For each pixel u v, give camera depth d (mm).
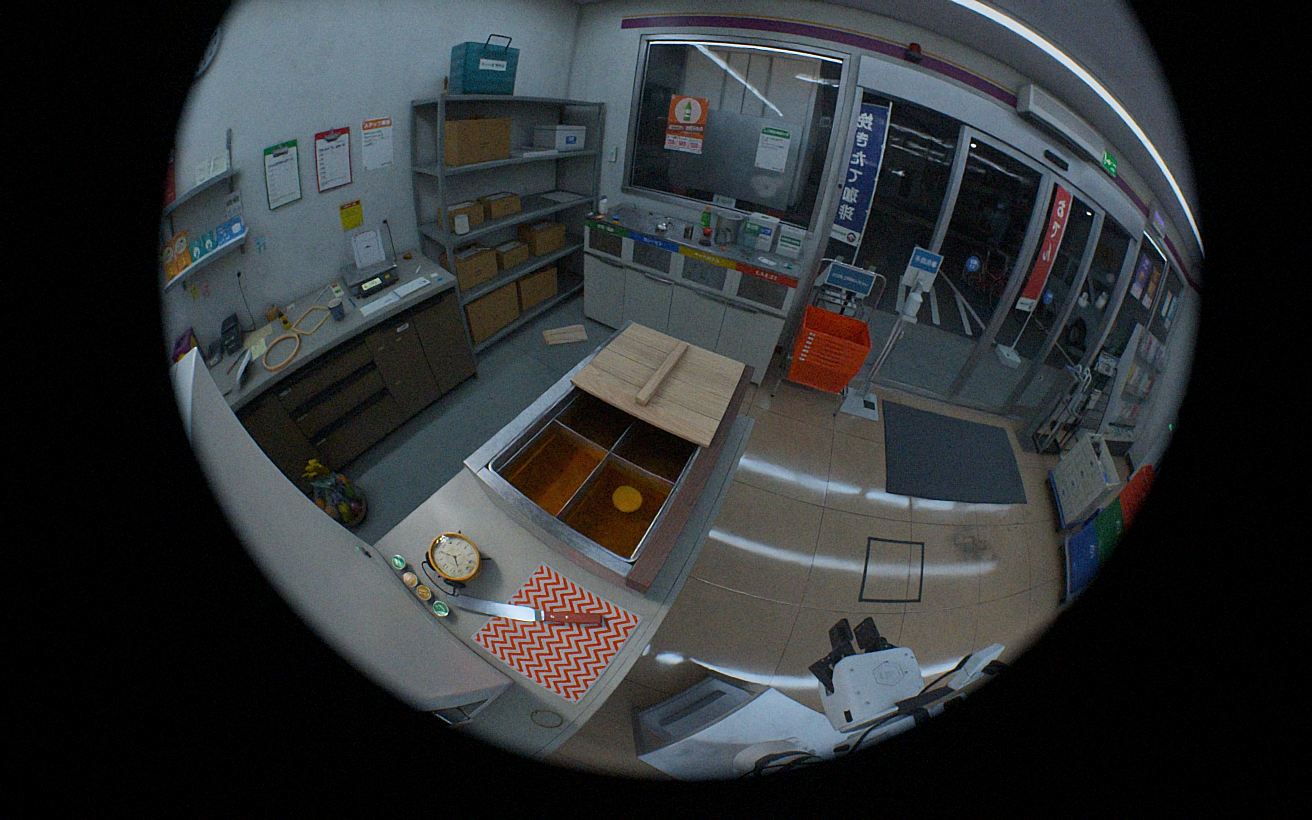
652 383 689
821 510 1251
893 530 1059
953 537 887
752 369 823
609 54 2202
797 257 1977
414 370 1266
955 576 640
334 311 846
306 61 530
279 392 472
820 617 683
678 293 2108
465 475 570
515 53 1535
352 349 901
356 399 911
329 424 735
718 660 531
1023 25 572
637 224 2177
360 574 126
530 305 2393
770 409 1942
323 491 500
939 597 563
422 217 1638
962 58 1212
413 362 1257
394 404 1140
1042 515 653
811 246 2124
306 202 842
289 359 558
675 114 2231
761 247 2042
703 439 588
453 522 443
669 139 2321
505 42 1696
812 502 1302
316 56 575
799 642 577
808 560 986
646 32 2025
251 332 496
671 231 2137
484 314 1910
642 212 2459
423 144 1478
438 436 1284
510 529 484
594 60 2269
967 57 1189
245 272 489
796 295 2288
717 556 1029
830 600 760
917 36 1307
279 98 467
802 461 1561
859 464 1518
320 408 698
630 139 2414
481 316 1887
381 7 779
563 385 677
